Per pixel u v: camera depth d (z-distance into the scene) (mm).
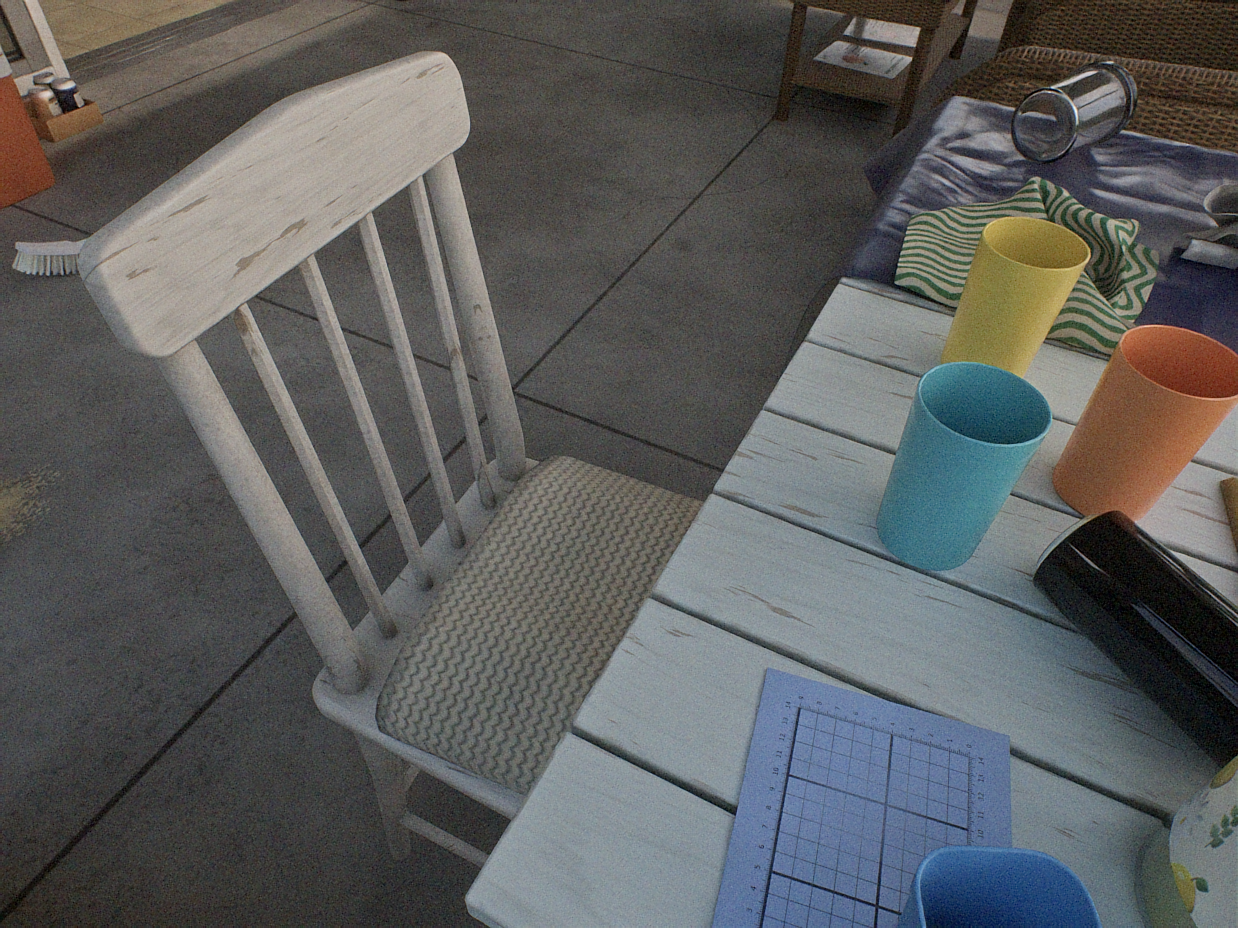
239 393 1743
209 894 1073
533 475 895
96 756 1193
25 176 2223
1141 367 554
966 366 500
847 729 453
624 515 860
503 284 2065
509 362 1852
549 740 694
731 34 3371
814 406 644
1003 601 525
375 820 1145
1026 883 323
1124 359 507
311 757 1203
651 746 444
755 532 552
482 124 2695
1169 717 454
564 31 3317
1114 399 519
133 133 2542
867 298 751
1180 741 460
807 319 876
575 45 3216
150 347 499
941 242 787
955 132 989
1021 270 582
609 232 2259
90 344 1834
